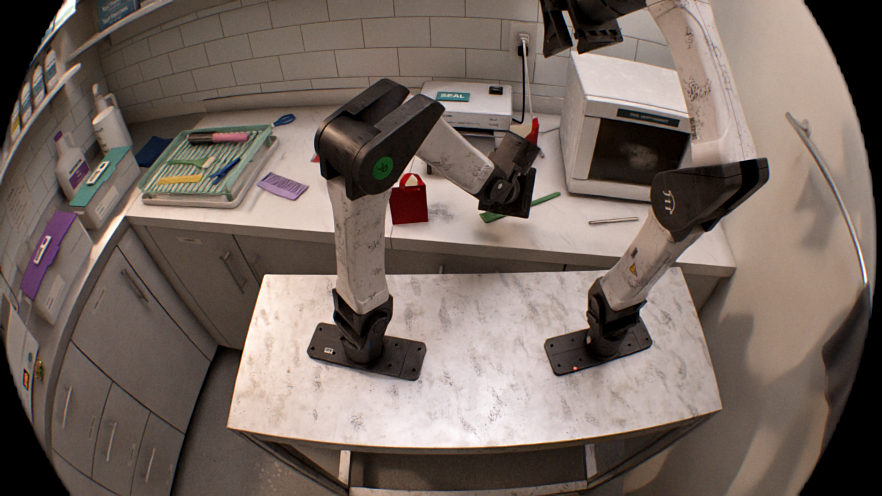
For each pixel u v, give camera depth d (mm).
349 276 537
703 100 308
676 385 609
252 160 1050
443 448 580
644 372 636
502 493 1163
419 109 416
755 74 649
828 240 419
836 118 336
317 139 443
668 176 368
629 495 1147
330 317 745
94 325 872
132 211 1016
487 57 1117
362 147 405
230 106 1343
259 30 1114
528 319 727
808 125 459
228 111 1360
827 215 423
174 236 1045
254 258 1027
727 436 675
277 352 696
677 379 617
